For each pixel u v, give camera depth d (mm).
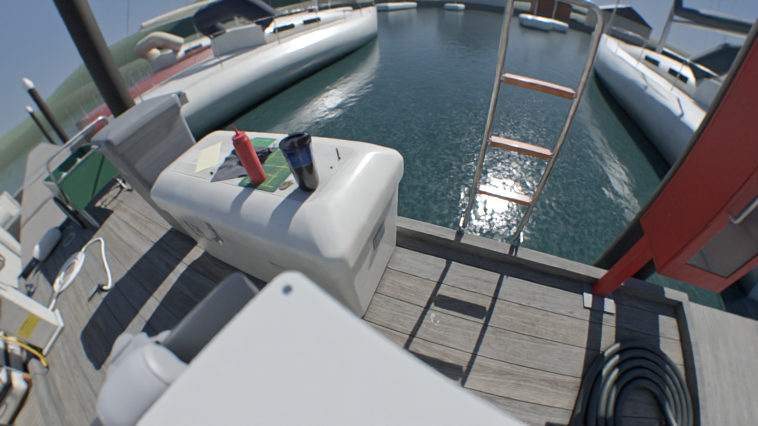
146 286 1180
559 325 1005
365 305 1036
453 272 1223
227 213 713
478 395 854
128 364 145
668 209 534
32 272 1208
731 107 273
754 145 223
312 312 206
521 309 1075
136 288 1168
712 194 358
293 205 669
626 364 800
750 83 205
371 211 743
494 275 1200
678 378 696
